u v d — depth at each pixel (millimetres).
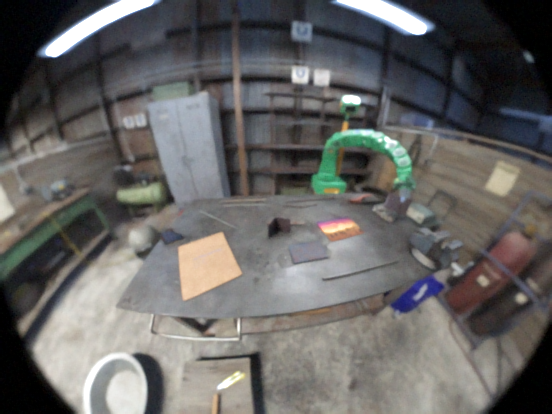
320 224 732
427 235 476
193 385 471
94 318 658
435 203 1376
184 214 793
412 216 1274
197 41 1303
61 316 515
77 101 1165
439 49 1458
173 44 1305
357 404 450
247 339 814
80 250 1009
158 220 1992
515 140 1420
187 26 1131
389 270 472
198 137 1670
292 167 2347
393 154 655
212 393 455
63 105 1148
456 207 1119
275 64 1715
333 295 406
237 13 1089
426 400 349
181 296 378
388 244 597
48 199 723
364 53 1652
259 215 804
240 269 489
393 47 1555
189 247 561
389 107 2168
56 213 713
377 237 642
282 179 2778
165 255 515
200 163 1858
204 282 428
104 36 856
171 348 682
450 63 1574
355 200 935
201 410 371
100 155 1537
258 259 533
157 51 1303
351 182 2738
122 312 793
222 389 481
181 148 1704
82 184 1268
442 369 467
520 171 477
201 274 453
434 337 672
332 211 856
